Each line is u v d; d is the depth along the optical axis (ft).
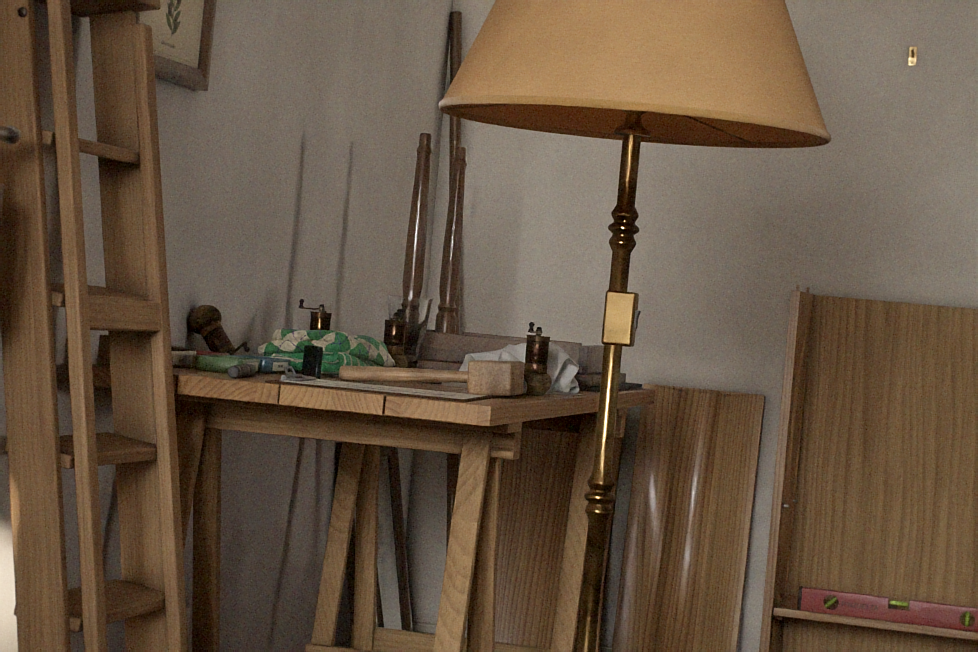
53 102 10.668
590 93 9.016
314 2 15.616
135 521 11.761
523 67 9.201
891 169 18.185
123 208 11.806
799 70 9.458
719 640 18.005
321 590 15.745
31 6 10.639
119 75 11.823
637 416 18.641
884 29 18.211
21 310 10.587
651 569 18.232
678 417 18.432
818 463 18.226
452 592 12.329
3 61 10.628
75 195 10.669
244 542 15.206
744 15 9.265
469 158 18.998
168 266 13.477
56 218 11.930
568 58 9.111
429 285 19.067
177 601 11.559
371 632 16.610
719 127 10.454
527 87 9.140
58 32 10.666
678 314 18.571
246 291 14.808
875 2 18.230
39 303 10.566
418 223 15.120
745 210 18.453
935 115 18.110
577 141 18.784
